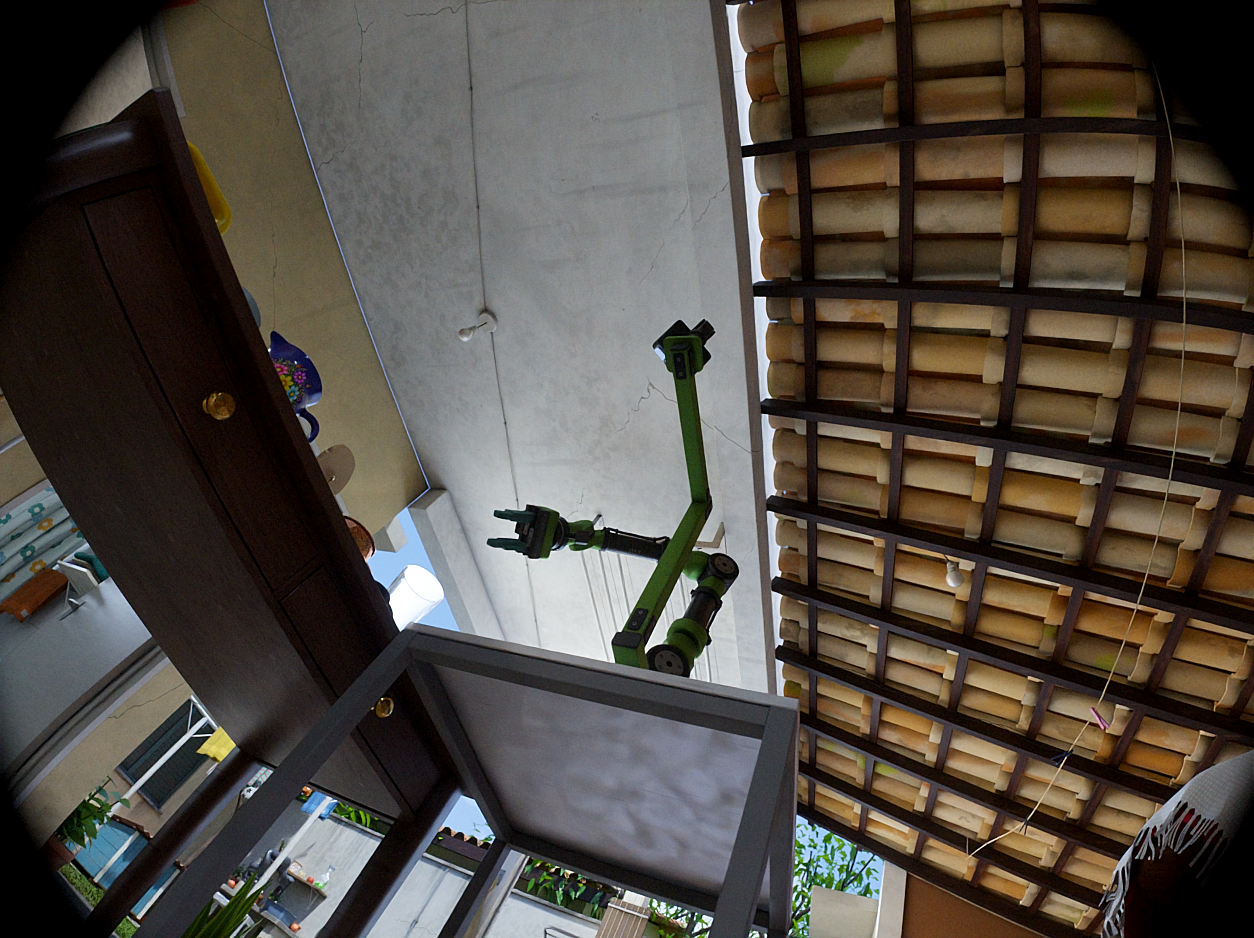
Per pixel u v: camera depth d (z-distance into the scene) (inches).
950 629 109.79
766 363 109.96
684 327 42.10
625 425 113.18
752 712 25.04
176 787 239.22
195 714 249.40
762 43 79.71
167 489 26.30
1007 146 66.56
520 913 210.60
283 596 29.24
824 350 97.18
